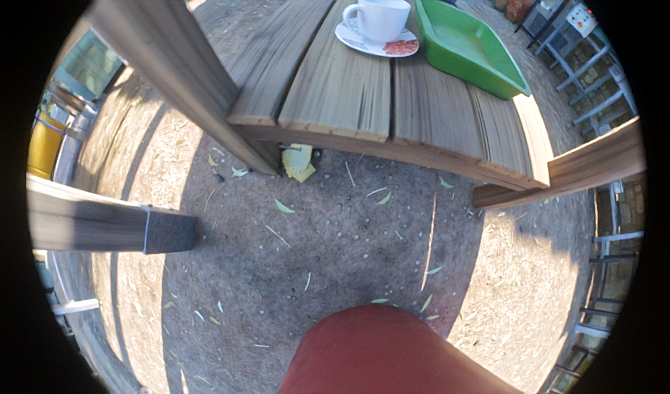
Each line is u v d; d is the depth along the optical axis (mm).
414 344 170
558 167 147
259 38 215
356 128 173
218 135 215
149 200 389
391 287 357
